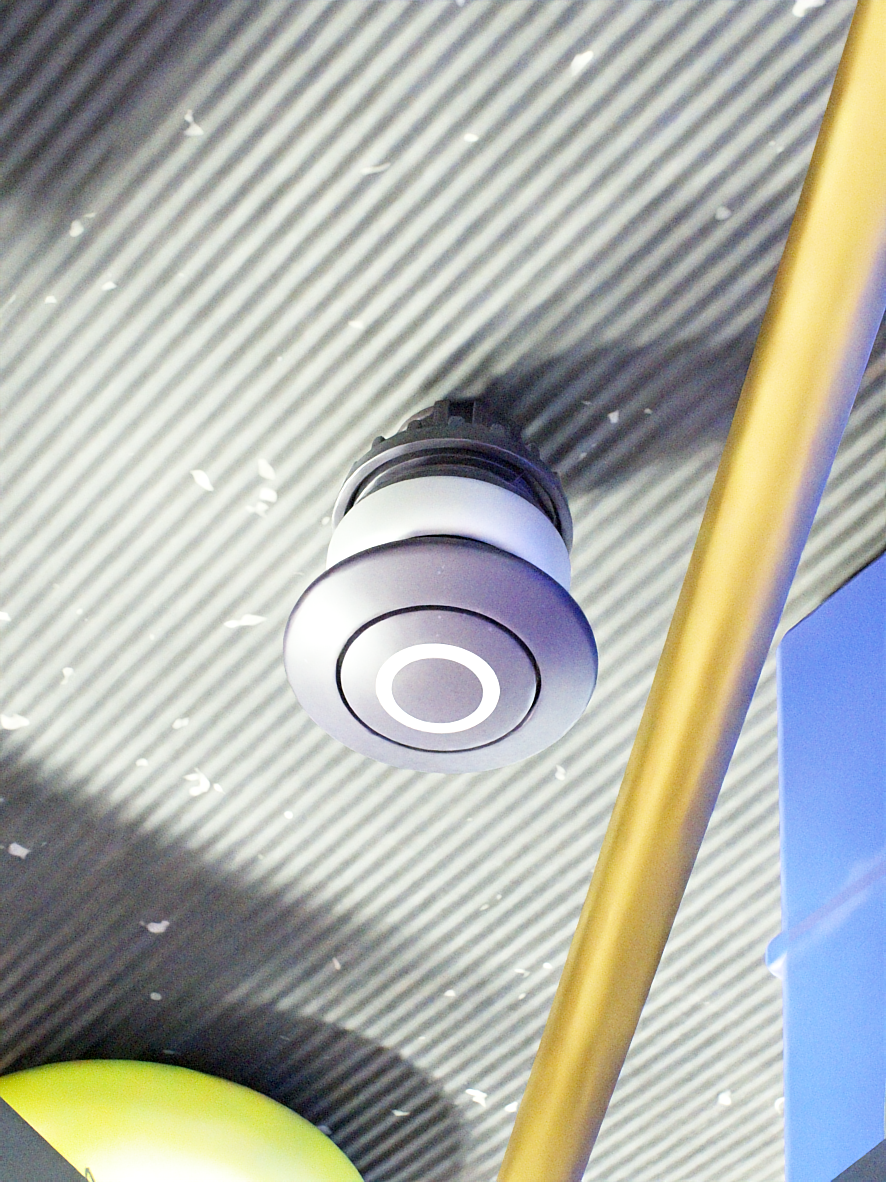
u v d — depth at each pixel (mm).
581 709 353
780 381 176
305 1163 458
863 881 343
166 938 447
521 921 439
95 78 344
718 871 429
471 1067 463
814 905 349
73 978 455
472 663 344
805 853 356
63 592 400
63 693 413
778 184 348
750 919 436
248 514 388
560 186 351
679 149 346
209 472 384
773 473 176
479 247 357
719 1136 472
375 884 435
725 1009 450
